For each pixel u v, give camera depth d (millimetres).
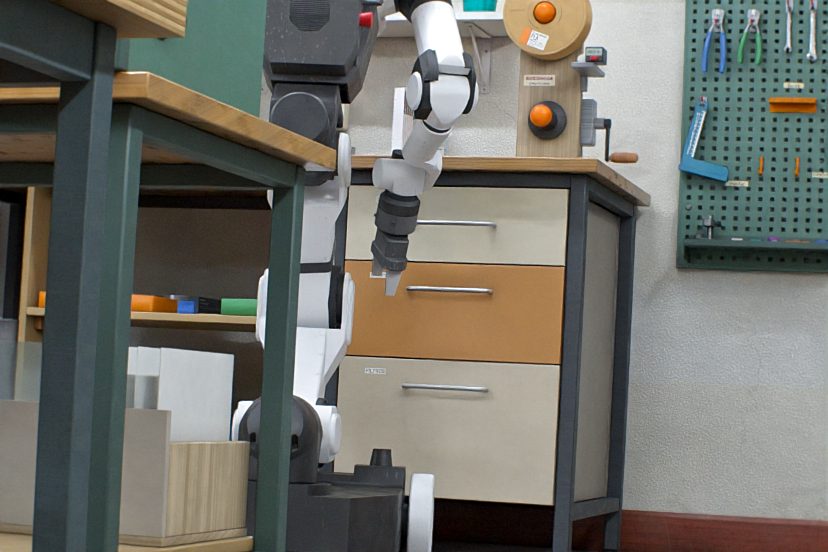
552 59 4382
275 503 2524
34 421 2345
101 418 2037
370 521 3553
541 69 4407
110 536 2036
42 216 4538
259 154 2421
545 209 4100
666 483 4644
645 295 4694
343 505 3461
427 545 3916
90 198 1794
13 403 2356
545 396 4071
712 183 4641
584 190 4083
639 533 4640
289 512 3463
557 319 4075
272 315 2544
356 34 3730
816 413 4547
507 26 4354
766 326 4598
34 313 4469
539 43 4328
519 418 4085
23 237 5161
